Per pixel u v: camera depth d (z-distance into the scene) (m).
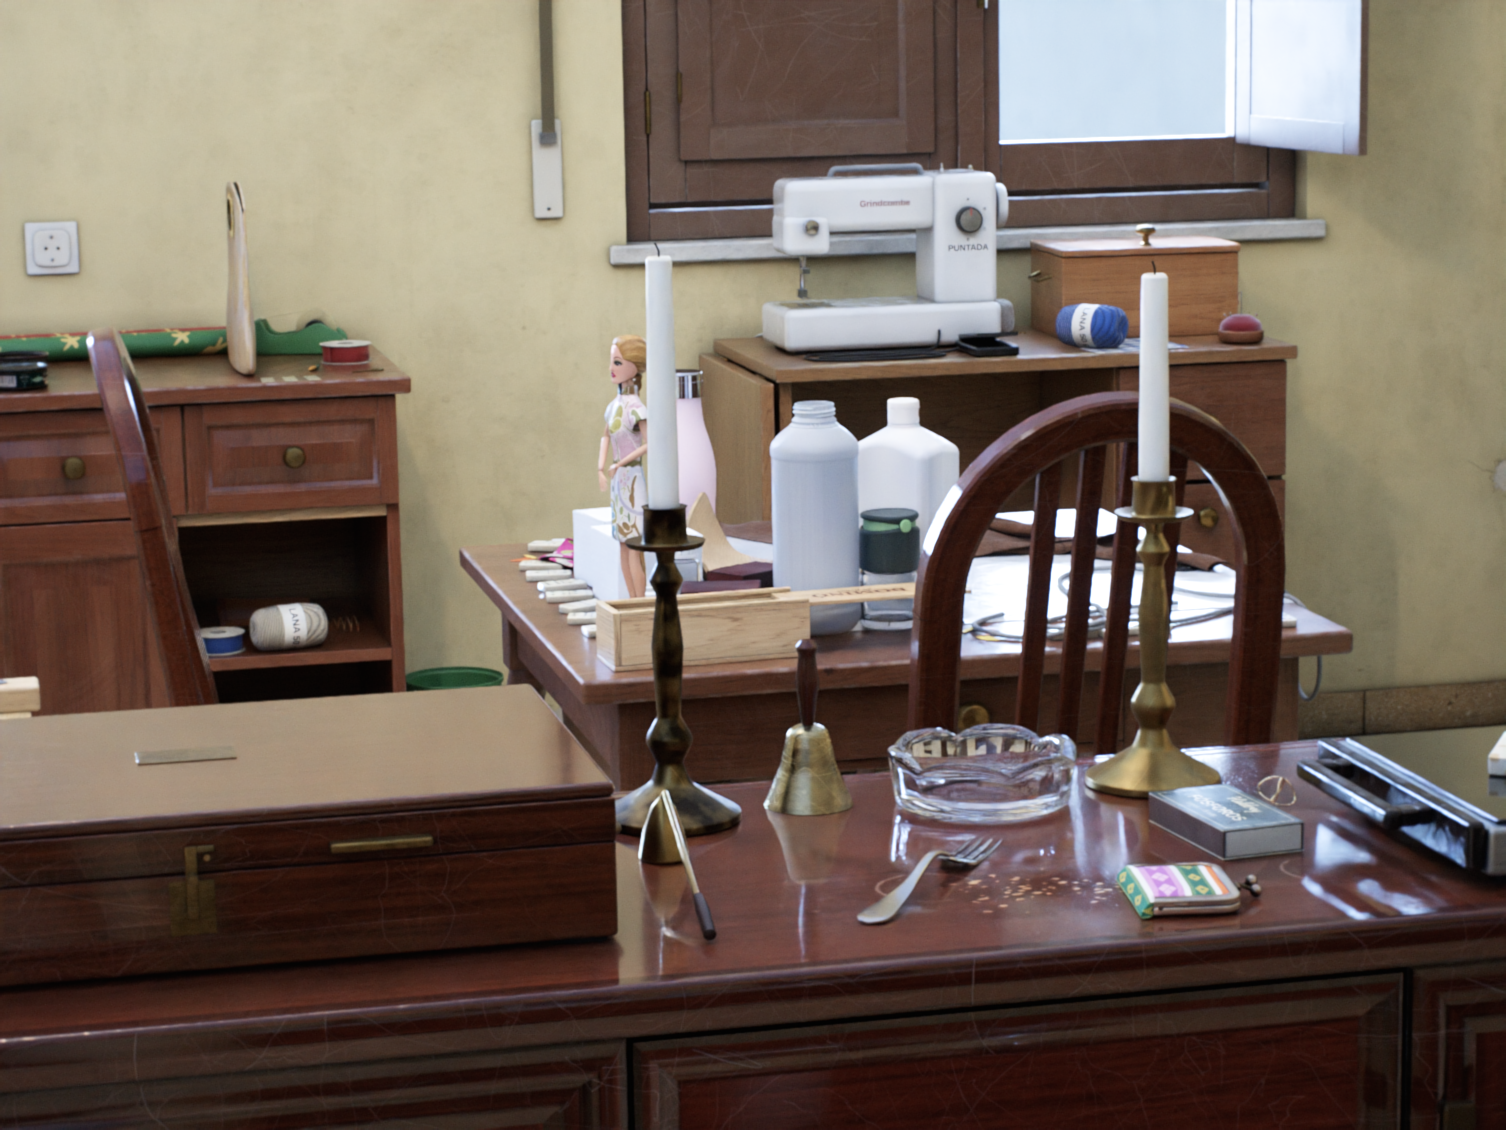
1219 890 2.073
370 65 5.488
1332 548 6.024
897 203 5.457
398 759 2.074
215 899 1.964
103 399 3.296
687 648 3.187
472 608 5.680
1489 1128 2.108
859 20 5.700
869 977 1.971
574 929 2.018
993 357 5.360
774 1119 1.991
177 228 5.461
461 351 5.602
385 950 1.993
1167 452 2.342
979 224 5.461
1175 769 2.360
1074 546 2.813
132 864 1.950
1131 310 5.583
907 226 5.473
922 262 5.551
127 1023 1.888
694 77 5.650
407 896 1.991
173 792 2.001
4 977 1.944
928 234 5.508
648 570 3.449
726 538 3.680
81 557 5.036
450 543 5.653
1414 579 6.072
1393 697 6.089
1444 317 5.999
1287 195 5.945
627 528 3.249
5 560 5.010
